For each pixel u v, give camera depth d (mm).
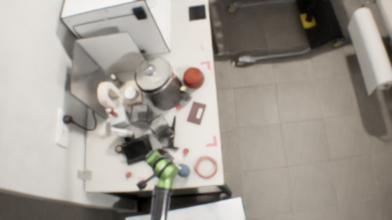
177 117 1359
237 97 2175
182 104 1378
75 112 1337
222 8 2474
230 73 2249
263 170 1969
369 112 2001
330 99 2077
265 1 2356
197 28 1515
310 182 1898
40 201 2084
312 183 1893
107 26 1246
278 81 2177
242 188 1946
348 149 1935
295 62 2213
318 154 1955
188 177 1257
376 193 1801
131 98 1368
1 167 807
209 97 1372
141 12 1160
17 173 880
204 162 1271
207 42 1477
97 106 1333
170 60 1468
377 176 1839
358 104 2034
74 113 1327
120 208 1679
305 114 2064
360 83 2087
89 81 1287
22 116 951
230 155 2035
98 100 1354
